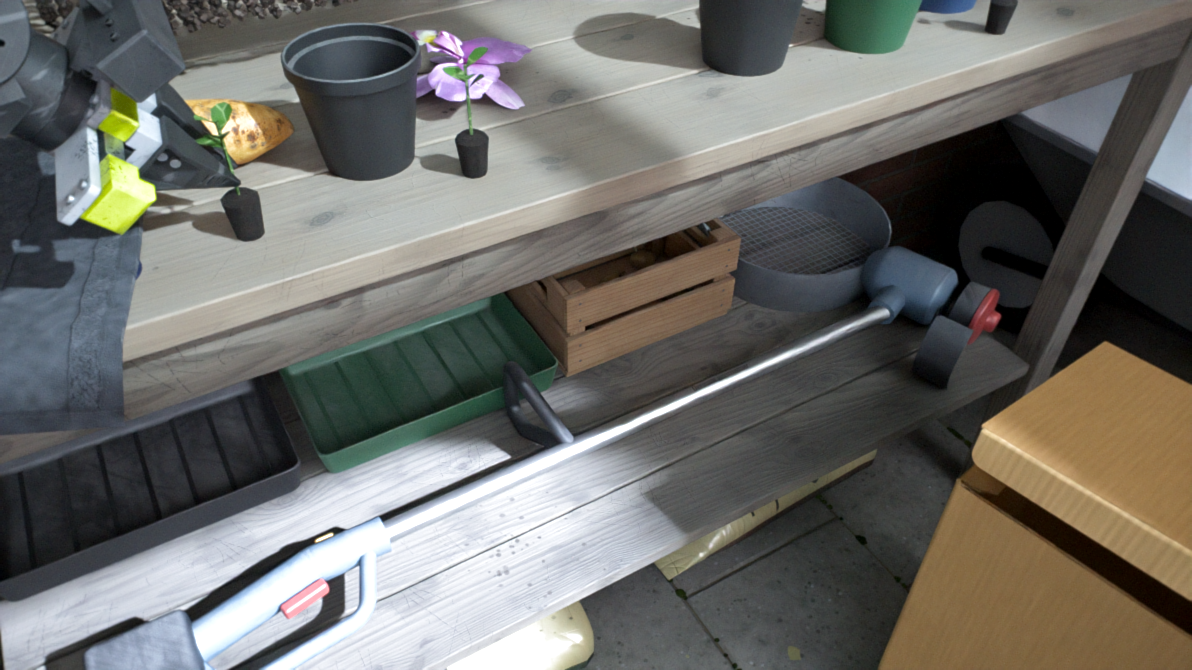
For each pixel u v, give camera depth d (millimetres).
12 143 655
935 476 1535
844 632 1318
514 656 1187
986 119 879
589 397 1245
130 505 1099
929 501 1496
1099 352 1009
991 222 1717
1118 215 1139
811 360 1306
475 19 841
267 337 600
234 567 1039
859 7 766
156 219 597
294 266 561
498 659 1181
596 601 1350
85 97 476
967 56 792
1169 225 1190
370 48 644
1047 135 1260
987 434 836
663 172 662
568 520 1091
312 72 632
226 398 1230
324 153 630
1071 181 1297
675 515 1099
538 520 1091
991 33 825
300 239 582
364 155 618
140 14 440
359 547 987
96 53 436
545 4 869
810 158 778
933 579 973
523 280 689
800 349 1225
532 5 867
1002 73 805
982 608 936
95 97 473
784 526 1454
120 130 483
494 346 1316
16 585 980
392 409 1220
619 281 1200
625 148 672
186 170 522
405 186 630
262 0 716
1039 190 1615
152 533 1034
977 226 1749
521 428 1178
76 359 495
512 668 1180
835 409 1234
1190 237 1173
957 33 827
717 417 1220
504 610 1001
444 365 1283
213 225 593
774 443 1187
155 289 543
